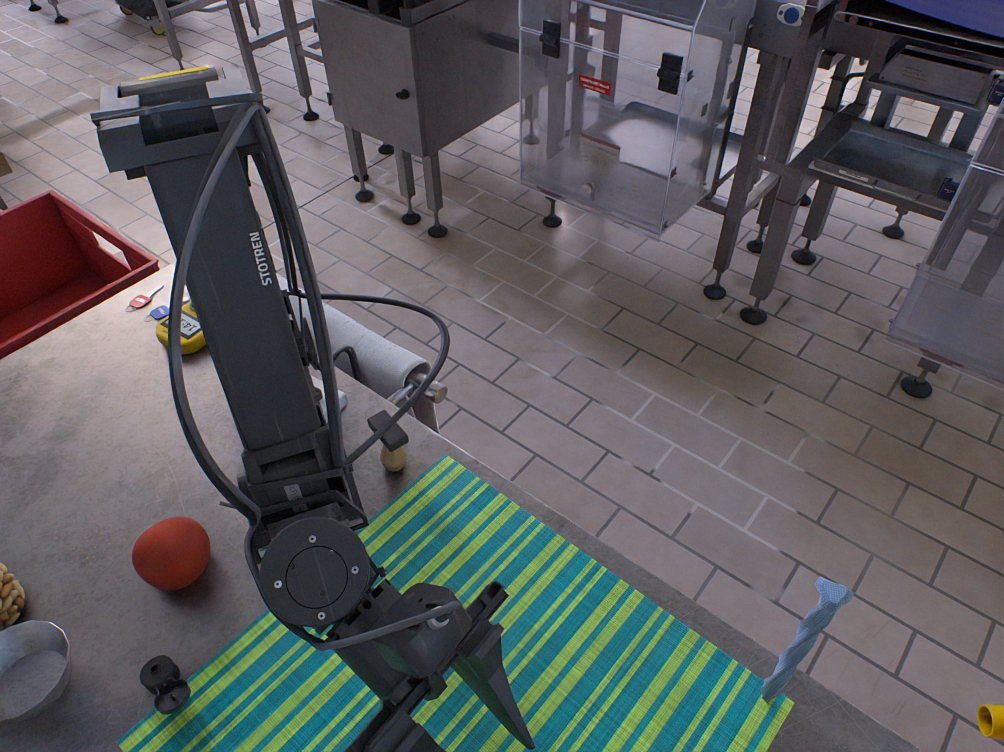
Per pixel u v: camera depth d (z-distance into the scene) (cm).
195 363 86.7
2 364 87.4
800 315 223.6
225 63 360.4
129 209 272.5
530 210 266.0
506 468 186.2
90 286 124.2
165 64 361.2
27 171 293.2
